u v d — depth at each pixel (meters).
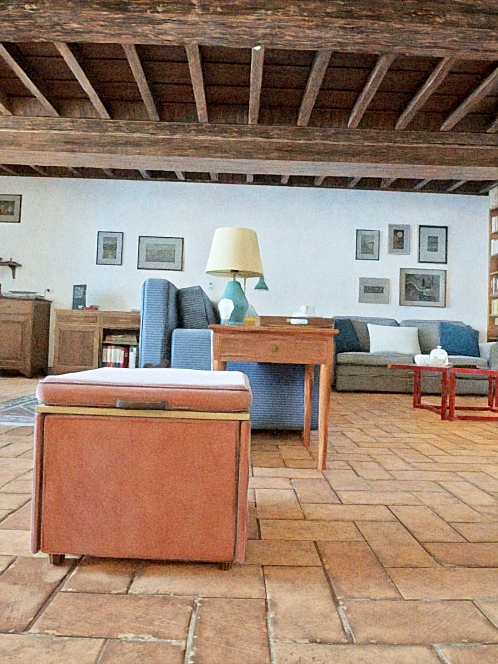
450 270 5.762
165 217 5.695
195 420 0.963
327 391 1.810
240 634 0.761
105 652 0.699
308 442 2.223
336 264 5.729
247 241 1.875
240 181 5.700
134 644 0.722
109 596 0.859
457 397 4.764
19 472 1.617
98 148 3.930
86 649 0.703
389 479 1.710
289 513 1.333
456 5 2.211
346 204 5.754
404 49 2.385
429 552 1.098
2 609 0.795
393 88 3.499
